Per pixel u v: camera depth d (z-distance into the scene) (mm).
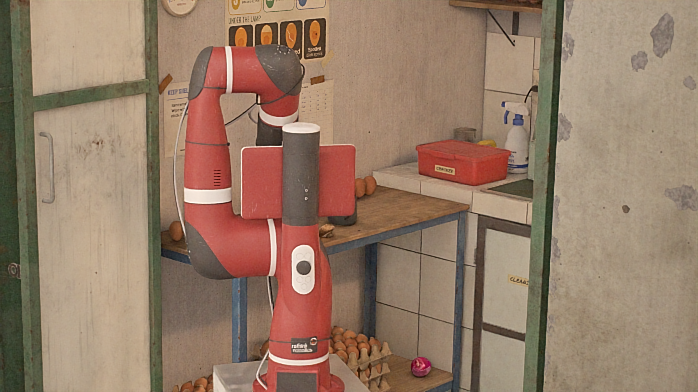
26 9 2884
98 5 3077
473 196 4042
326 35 4047
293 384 2997
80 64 3055
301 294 2972
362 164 4272
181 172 3713
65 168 3066
